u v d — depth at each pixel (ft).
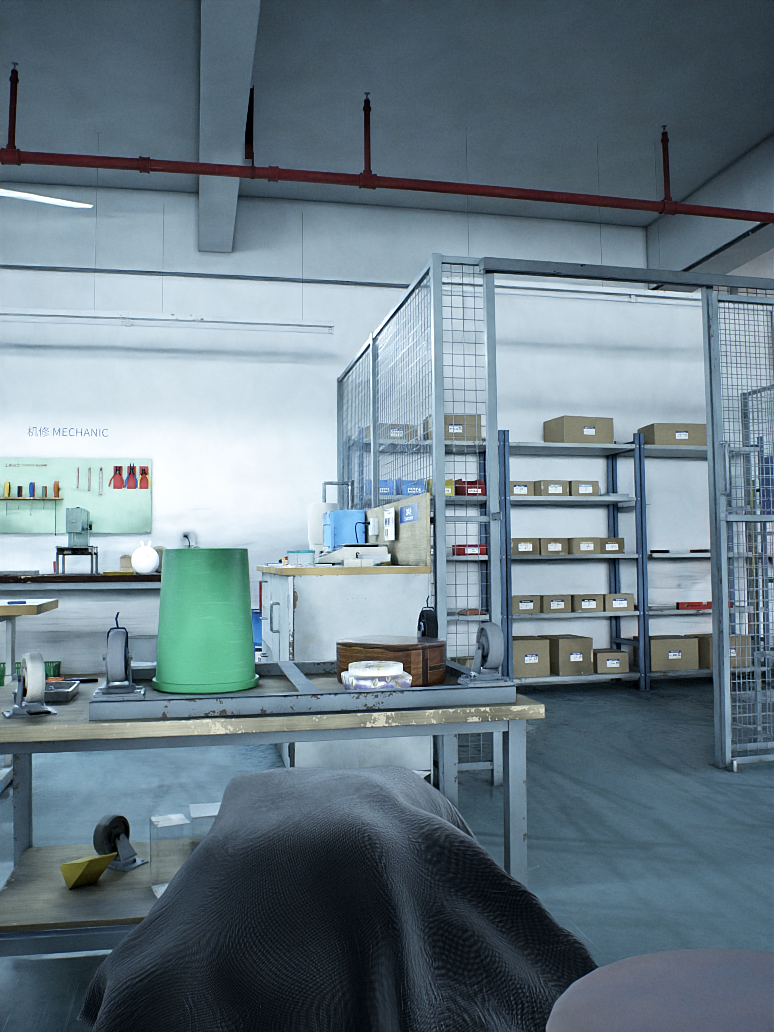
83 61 14.356
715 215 16.343
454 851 3.926
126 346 19.304
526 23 13.481
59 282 19.084
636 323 21.896
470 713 5.908
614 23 13.461
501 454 19.348
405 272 20.727
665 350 22.019
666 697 18.649
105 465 19.009
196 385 19.571
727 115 16.335
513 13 13.223
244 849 3.892
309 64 14.614
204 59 12.036
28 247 18.989
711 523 12.535
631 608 19.894
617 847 9.010
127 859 6.622
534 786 11.529
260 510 19.702
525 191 15.509
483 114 16.367
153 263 19.529
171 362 19.487
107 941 5.530
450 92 15.566
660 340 22.007
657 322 22.020
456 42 14.003
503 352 21.115
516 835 6.129
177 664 6.680
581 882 8.044
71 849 7.021
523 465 21.050
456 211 21.061
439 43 14.030
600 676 19.533
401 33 13.745
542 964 3.702
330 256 20.376
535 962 3.703
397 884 3.673
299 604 11.248
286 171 14.636
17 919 5.602
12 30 13.408
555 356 21.388
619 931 6.944
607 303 21.763
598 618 21.220
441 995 3.446
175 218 19.688
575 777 11.967
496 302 21.155
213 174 14.456
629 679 21.296
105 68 14.591
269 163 18.362
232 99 13.138
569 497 19.627
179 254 19.660
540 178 19.206
